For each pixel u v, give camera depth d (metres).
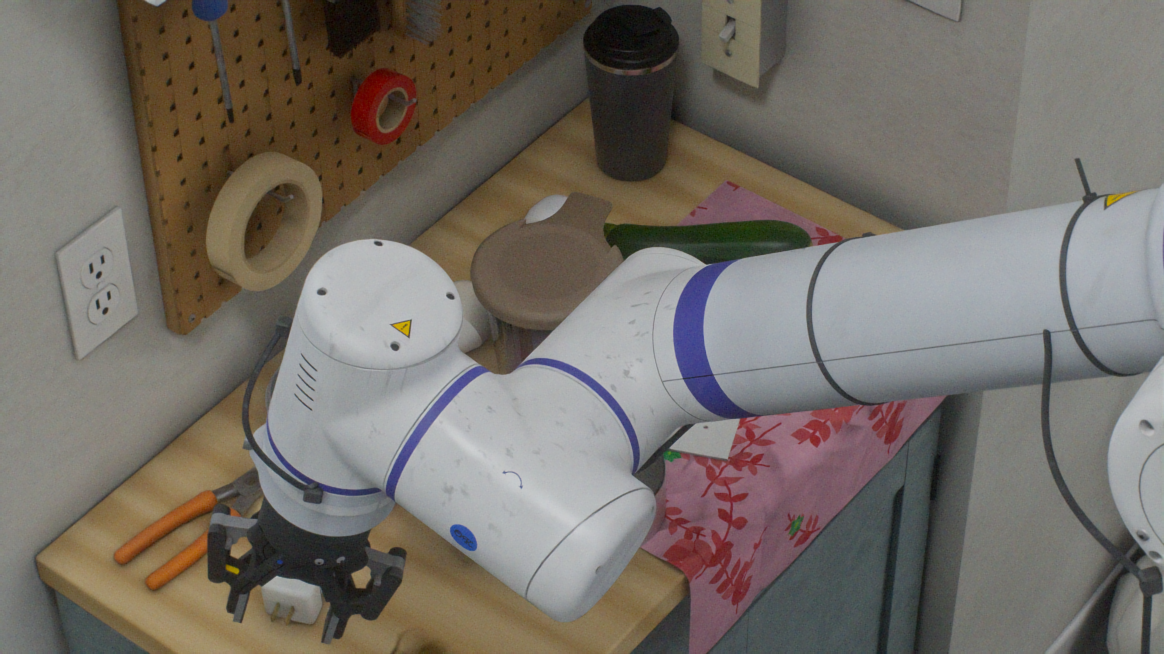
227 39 2.118
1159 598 3.191
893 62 2.428
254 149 2.212
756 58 2.462
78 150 2.055
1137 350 1.426
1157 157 2.744
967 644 2.920
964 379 1.523
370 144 2.350
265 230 2.275
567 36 2.582
